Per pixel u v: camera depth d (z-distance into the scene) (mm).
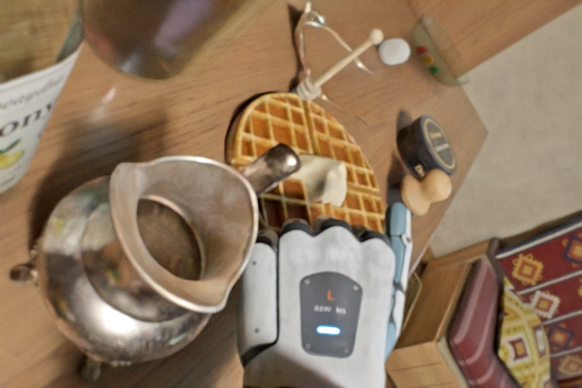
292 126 353
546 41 1380
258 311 179
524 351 1306
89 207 155
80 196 158
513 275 1616
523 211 1679
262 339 171
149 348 156
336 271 192
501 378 1318
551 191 1582
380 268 198
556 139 1496
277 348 167
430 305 1572
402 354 1408
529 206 1656
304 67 434
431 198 431
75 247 145
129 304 145
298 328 173
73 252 144
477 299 1441
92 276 141
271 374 159
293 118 368
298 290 185
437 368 1349
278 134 345
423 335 1393
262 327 174
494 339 1385
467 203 1807
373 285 191
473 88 1598
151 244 216
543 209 1628
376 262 199
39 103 123
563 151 1498
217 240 165
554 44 1369
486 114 1611
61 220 149
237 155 296
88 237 144
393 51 588
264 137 331
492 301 1499
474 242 1859
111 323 145
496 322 1451
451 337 1283
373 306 184
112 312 146
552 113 1468
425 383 1405
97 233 145
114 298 142
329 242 201
